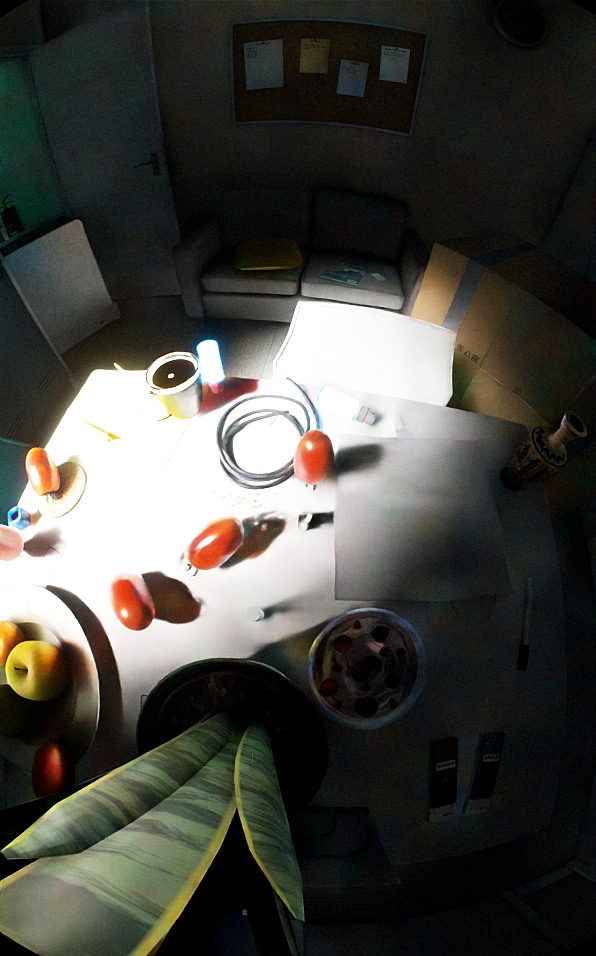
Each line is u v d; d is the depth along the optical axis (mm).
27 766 178
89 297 1507
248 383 505
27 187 1124
